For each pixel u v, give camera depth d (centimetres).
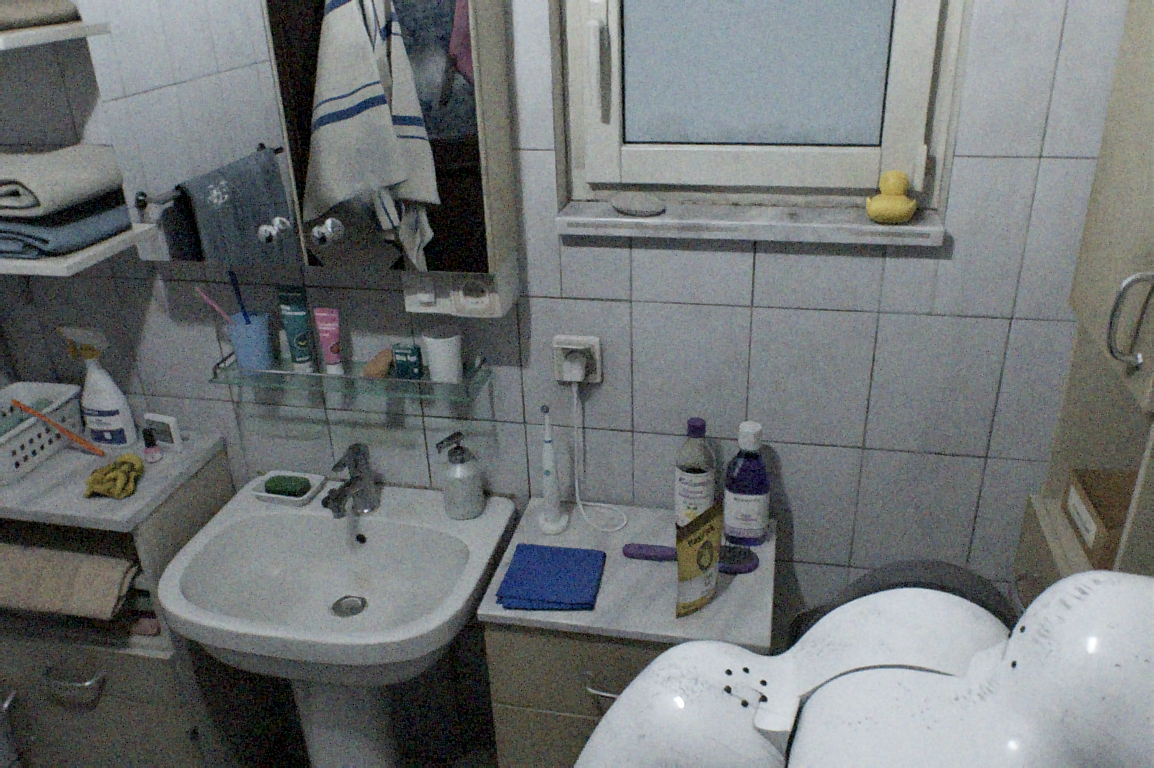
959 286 143.8
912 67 136.3
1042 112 130.9
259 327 164.4
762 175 147.6
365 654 143.6
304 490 178.9
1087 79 127.9
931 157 143.2
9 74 162.6
